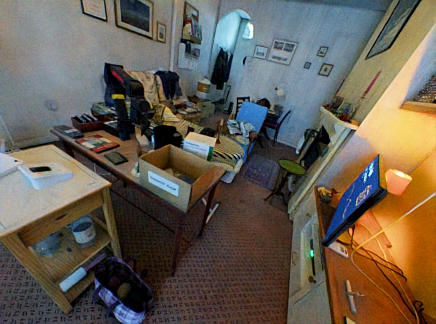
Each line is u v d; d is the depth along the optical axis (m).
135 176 0.765
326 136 2.390
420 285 0.809
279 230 1.597
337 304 0.662
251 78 3.789
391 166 1.184
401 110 1.048
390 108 1.068
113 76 0.844
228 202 1.770
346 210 0.852
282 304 1.061
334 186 1.417
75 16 1.702
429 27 0.899
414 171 1.130
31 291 0.847
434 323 0.687
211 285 1.060
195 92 4.087
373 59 1.544
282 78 3.508
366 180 0.907
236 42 4.859
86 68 1.971
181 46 2.979
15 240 0.483
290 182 2.117
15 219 0.485
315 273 0.919
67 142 0.894
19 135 1.705
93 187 0.655
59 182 0.637
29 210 0.517
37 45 1.558
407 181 0.903
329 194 1.280
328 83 3.189
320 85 3.258
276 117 3.008
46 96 1.762
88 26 1.826
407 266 0.903
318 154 1.735
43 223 0.539
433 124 1.009
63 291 0.820
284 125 3.864
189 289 1.014
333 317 0.625
